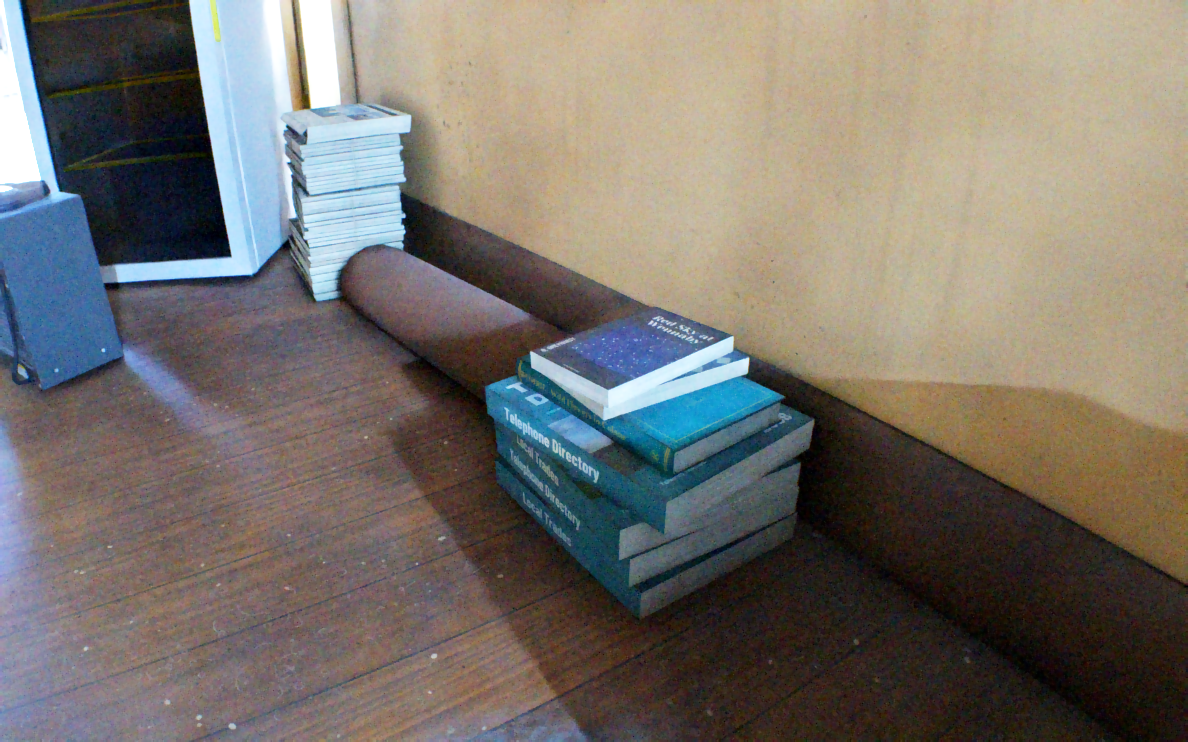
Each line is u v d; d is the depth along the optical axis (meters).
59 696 0.594
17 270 1.057
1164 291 0.417
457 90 1.260
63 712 0.578
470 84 1.213
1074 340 0.487
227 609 0.697
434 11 1.254
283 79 1.769
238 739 0.561
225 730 0.568
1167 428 0.435
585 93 0.946
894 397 0.654
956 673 0.574
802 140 0.668
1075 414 0.499
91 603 0.703
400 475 0.897
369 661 0.635
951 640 0.607
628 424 0.658
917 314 0.610
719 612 0.668
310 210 1.365
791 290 0.734
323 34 2.504
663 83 0.813
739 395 0.693
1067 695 0.527
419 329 1.123
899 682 0.574
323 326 1.335
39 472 0.928
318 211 1.371
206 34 1.346
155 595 0.715
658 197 0.878
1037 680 0.552
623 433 0.663
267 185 1.676
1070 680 0.523
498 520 0.810
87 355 1.192
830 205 0.662
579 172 1.009
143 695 0.599
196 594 0.716
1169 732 0.444
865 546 0.706
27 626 0.671
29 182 1.171
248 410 1.061
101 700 0.592
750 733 0.546
